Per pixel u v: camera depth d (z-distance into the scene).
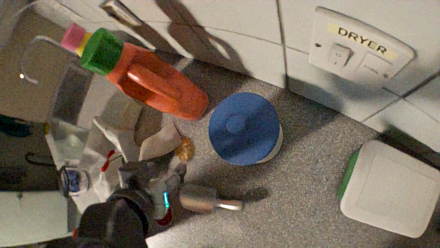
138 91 0.254
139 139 0.407
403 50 0.098
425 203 0.199
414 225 0.199
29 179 0.906
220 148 0.252
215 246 0.343
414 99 0.154
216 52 0.309
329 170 0.321
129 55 0.193
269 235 0.327
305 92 0.317
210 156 0.365
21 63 0.219
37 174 1.042
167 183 0.187
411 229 0.200
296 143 0.337
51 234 1.133
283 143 0.342
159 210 0.148
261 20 0.168
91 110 0.474
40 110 0.550
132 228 0.100
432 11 0.057
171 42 0.336
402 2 0.069
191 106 0.321
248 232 0.334
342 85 0.225
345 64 0.160
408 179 0.211
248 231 0.335
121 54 0.180
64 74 0.599
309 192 0.323
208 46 0.294
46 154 1.173
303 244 0.313
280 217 0.327
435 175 0.201
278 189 0.334
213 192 0.350
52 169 1.292
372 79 0.155
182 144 0.373
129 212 0.104
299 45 0.185
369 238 0.288
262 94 0.360
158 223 0.367
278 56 0.233
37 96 0.499
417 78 0.123
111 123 0.438
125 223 0.094
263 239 0.328
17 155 0.707
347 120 0.324
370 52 0.123
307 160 0.330
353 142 0.318
